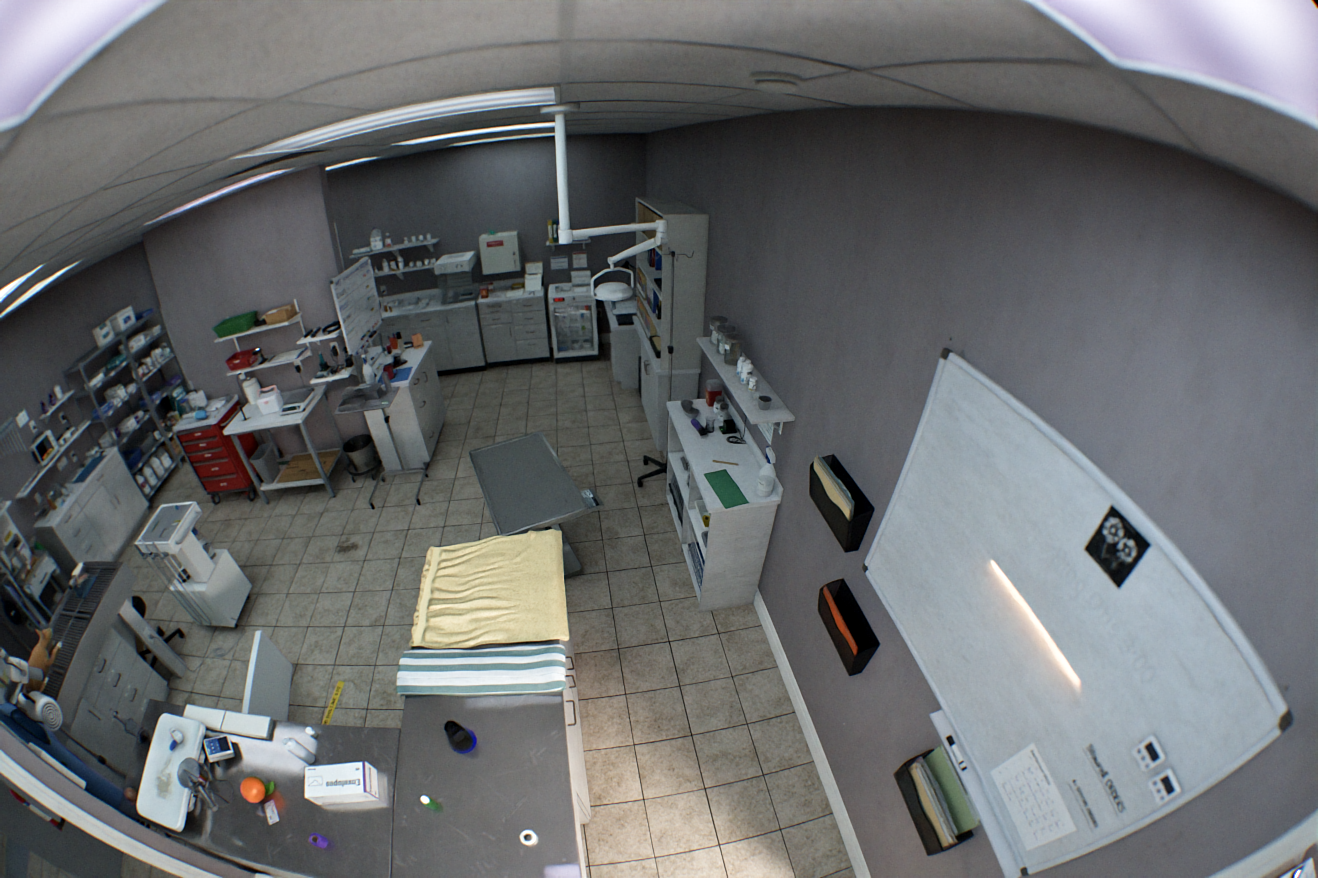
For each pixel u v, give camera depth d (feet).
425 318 16.849
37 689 2.775
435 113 4.739
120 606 5.487
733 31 1.925
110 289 9.445
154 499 11.694
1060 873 1.943
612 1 1.481
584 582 10.294
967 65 1.610
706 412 10.330
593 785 6.700
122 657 5.196
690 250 10.497
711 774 6.873
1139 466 1.977
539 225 17.446
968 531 3.658
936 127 3.166
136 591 8.416
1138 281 1.783
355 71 1.906
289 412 10.644
